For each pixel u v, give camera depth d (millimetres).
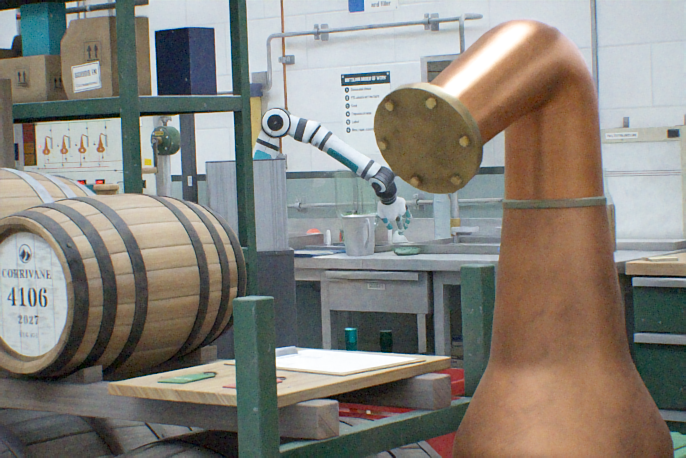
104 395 3119
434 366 3147
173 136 6998
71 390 3175
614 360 2754
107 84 4098
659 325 5159
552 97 2724
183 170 5517
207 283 3338
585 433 2681
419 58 6504
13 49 4581
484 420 2764
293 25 6890
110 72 4089
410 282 5745
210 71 4346
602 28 5993
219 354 5481
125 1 4028
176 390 2902
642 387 2792
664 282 5103
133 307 3185
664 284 5104
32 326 3198
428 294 5712
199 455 3010
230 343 5484
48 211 3191
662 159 5743
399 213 5697
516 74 2611
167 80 4364
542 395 2714
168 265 3253
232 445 3072
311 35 6834
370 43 6648
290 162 6951
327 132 5613
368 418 3495
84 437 3537
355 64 6703
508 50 2630
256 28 7017
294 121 5619
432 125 2501
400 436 2982
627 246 5704
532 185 2756
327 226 6799
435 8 6441
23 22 4366
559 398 2705
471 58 2609
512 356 2765
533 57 2648
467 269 3196
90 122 12375
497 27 2696
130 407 3077
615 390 2729
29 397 3252
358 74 6692
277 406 2707
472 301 3193
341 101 6760
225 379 2998
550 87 2694
